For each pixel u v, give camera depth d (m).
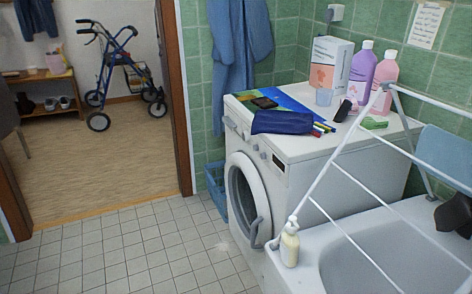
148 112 3.293
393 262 1.317
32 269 1.806
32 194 2.345
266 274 1.207
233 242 1.914
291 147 1.144
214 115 1.987
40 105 3.343
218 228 2.011
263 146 1.258
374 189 1.333
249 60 1.894
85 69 3.454
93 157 2.741
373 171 1.281
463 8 1.151
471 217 1.074
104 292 1.667
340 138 1.192
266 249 1.138
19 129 2.627
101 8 3.271
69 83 3.459
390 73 1.254
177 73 1.858
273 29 1.964
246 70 1.931
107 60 3.061
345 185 1.259
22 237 1.963
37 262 1.843
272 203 1.296
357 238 1.212
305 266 1.075
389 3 1.399
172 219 2.087
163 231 2.001
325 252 1.149
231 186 1.662
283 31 1.993
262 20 1.815
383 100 1.305
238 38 1.771
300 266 1.075
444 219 1.167
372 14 1.486
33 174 2.552
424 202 1.338
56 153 2.807
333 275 1.218
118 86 3.643
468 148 0.895
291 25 1.996
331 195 1.255
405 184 1.499
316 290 1.002
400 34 1.376
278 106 1.445
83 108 3.601
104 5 3.269
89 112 3.511
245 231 1.584
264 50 1.902
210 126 2.097
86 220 2.104
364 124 1.230
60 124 3.274
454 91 1.222
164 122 3.283
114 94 3.666
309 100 1.499
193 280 1.705
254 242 1.344
